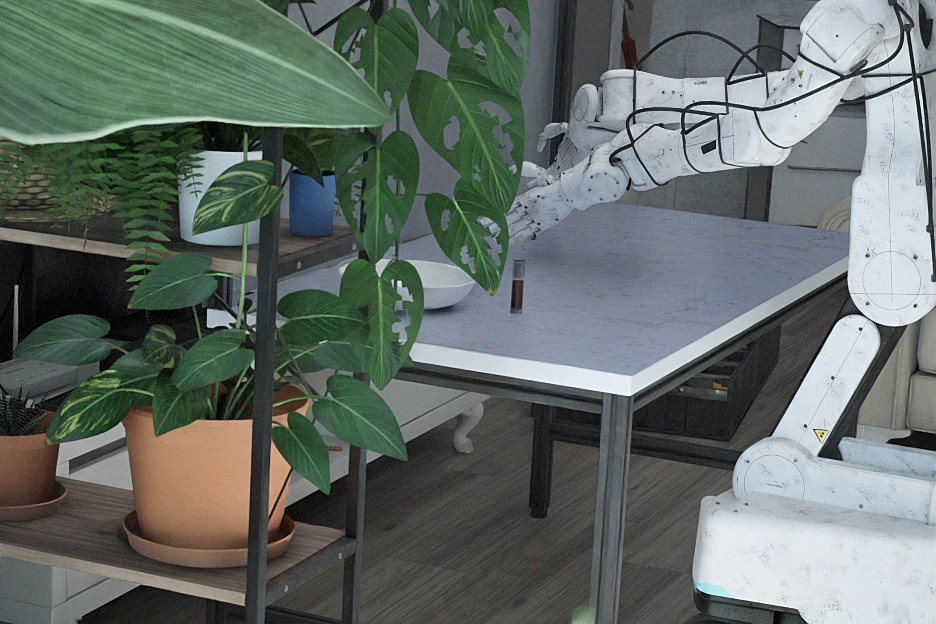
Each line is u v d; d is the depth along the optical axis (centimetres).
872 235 385.0
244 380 320.8
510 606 451.5
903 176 381.1
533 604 453.4
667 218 477.6
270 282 290.6
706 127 390.1
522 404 605.1
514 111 305.7
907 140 384.1
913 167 381.0
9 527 321.1
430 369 356.8
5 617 392.5
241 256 294.6
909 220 381.8
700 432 581.7
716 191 853.6
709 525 388.0
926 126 378.3
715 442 578.7
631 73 413.9
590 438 500.8
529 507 508.9
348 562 326.7
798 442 400.5
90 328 305.6
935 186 394.5
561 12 487.5
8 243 342.8
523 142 306.0
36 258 423.8
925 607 379.1
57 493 333.6
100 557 310.8
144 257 297.3
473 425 555.8
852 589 381.1
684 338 368.5
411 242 435.8
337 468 485.3
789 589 384.3
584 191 410.5
